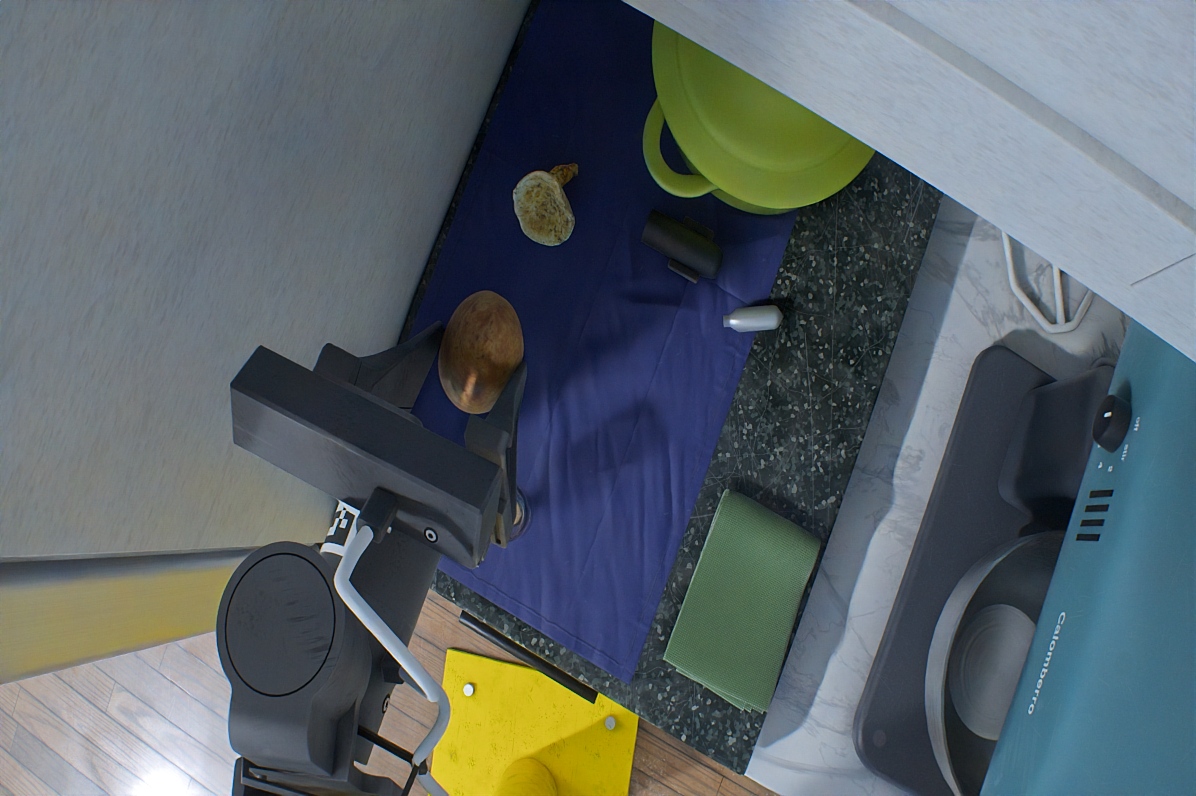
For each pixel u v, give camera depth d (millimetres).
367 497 425
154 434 511
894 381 973
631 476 910
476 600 903
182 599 740
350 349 796
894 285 923
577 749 1781
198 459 578
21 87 316
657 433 913
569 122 931
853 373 918
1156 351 658
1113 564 626
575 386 915
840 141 818
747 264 923
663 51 833
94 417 443
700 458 912
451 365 572
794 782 947
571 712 1785
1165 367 639
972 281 980
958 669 909
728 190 831
